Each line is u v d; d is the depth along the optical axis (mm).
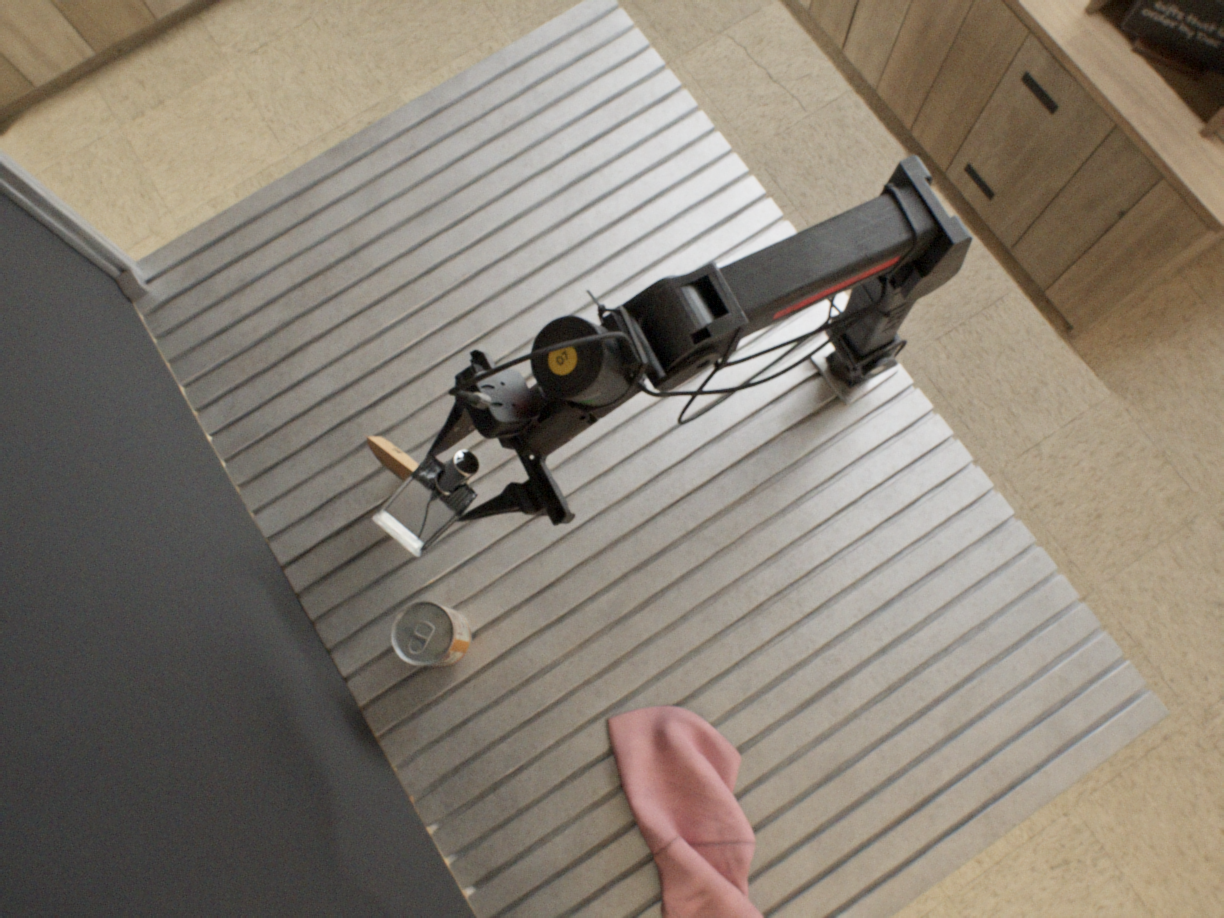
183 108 2201
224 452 1202
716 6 2211
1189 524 1879
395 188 1283
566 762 1095
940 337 1995
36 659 564
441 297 1254
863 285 911
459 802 1089
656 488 1169
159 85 2219
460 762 1101
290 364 1227
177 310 1252
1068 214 1742
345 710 1064
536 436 751
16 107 2200
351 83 2199
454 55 2206
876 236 733
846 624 1120
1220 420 1927
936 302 2013
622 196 1266
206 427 1211
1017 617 1114
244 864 649
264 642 951
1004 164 1822
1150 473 1907
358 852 851
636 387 734
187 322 1260
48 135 2198
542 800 1097
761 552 1145
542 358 681
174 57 2236
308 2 2258
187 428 1146
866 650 1112
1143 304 1994
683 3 2216
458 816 1085
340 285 1251
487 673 1123
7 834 454
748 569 1140
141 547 807
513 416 685
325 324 1239
